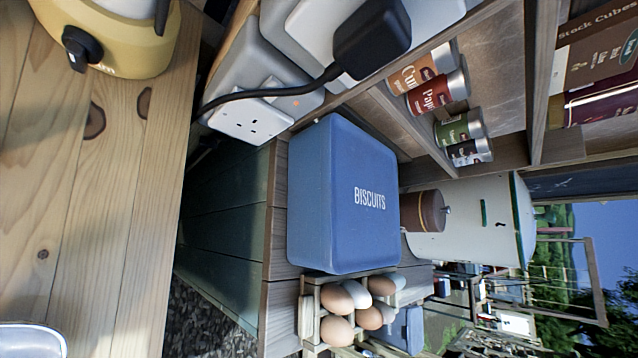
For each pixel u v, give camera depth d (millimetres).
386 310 370
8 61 155
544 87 225
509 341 4245
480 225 493
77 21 144
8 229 149
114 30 153
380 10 107
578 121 281
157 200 211
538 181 711
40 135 162
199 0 292
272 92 181
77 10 140
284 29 146
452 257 577
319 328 301
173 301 998
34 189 158
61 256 164
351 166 298
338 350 1204
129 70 188
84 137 179
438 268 3920
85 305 171
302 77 200
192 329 1043
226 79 199
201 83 344
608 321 13189
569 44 206
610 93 251
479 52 347
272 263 299
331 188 259
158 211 211
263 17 145
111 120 192
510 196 461
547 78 213
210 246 534
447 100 277
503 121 528
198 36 254
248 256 371
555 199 912
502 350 3675
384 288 380
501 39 323
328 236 252
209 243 543
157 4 149
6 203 149
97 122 185
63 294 164
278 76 189
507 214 458
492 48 339
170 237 216
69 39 145
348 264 273
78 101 178
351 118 422
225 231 468
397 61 205
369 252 312
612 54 209
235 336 1187
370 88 240
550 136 417
